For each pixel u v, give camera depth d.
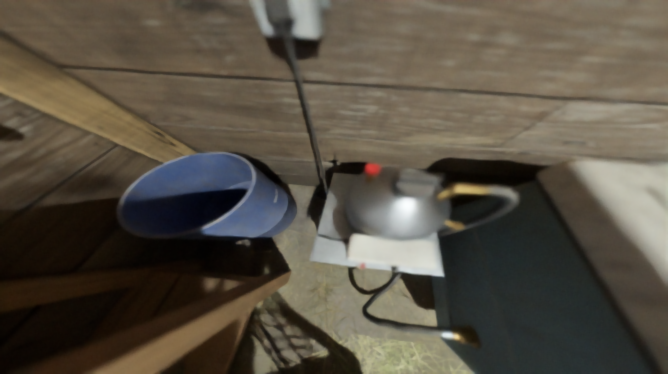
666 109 0.337
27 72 0.352
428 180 0.229
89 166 0.466
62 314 0.458
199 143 0.677
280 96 0.405
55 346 0.455
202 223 0.712
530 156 0.532
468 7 0.226
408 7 0.232
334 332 0.673
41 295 0.380
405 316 0.706
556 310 0.269
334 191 0.595
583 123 0.390
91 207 0.480
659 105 0.334
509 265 0.356
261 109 0.455
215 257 0.831
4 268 0.370
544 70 0.290
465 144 0.508
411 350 0.645
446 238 0.600
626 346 0.200
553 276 0.279
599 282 0.231
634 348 0.194
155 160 0.617
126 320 0.506
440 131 0.465
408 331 0.427
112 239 0.532
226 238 0.601
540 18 0.229
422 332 0.418
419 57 0.291
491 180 0.727
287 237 0.894
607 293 0.224
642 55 0.256
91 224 0.484
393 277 0.791
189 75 0.382
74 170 0.441
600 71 0.283
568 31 0.239
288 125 0.508
